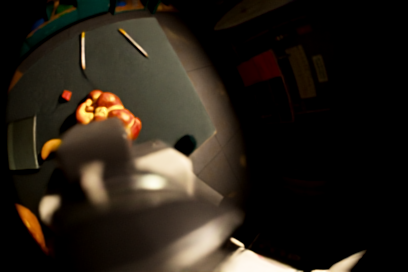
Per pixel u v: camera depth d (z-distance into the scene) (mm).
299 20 931
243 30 1782
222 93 1814
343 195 1382
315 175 1758
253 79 1890
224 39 1930
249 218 2224
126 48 305
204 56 1642
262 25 1471
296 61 1469
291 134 2341
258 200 2485
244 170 2065
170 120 414
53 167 127
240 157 1995
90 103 216
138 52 337
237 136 1972
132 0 759
